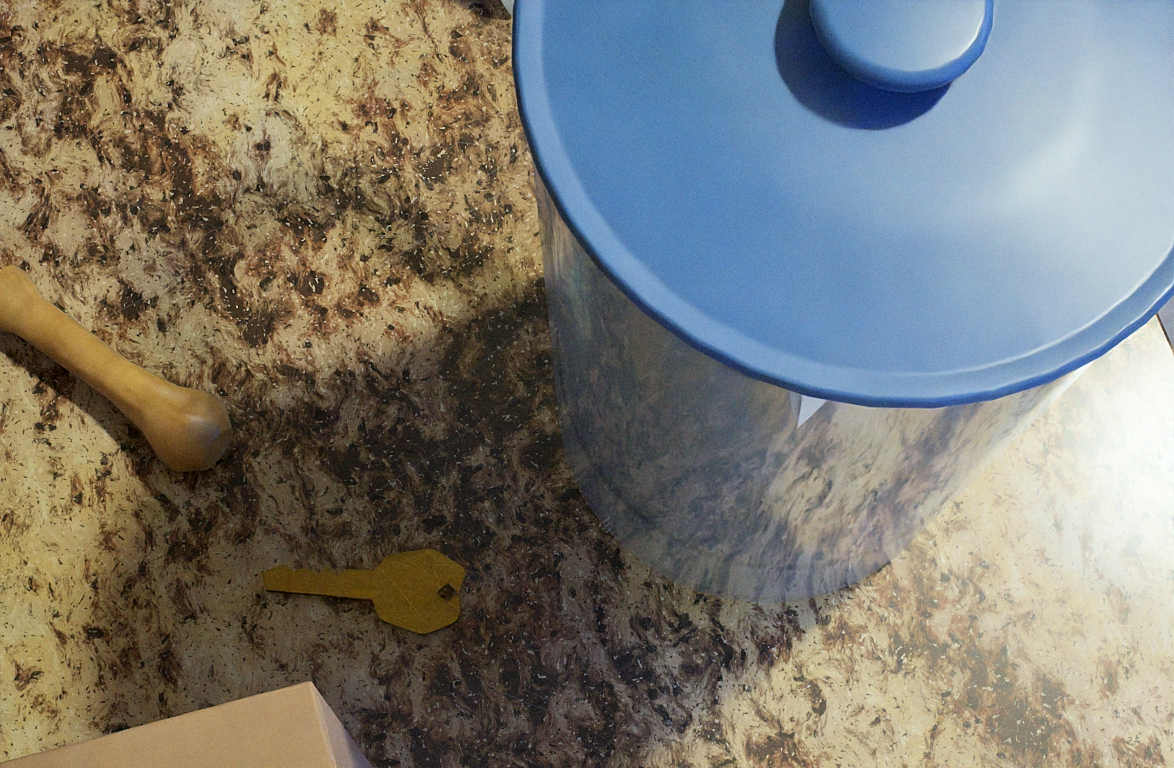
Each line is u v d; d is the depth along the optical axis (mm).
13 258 592
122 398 566
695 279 351
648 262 352
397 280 592
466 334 588
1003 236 351
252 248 594
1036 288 351
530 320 589
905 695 562
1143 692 563
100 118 604
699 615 567
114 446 578
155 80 608
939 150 354
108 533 571
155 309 589
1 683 559
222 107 606
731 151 354
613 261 352
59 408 580
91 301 589
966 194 352
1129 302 352
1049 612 569
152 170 600
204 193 598
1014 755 558
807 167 353
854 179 353
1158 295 352
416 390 583
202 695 559
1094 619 569
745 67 358
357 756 496
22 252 593
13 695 558
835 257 350
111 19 613
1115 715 561
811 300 349
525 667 563
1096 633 568
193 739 407
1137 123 358
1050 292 351
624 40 361
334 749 421
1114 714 561
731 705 561
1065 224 353
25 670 560
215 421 561
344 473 577
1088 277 352
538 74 361
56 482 575
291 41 612
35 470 575
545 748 557
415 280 592
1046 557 573
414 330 588
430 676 562
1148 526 576
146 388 564
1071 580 571
